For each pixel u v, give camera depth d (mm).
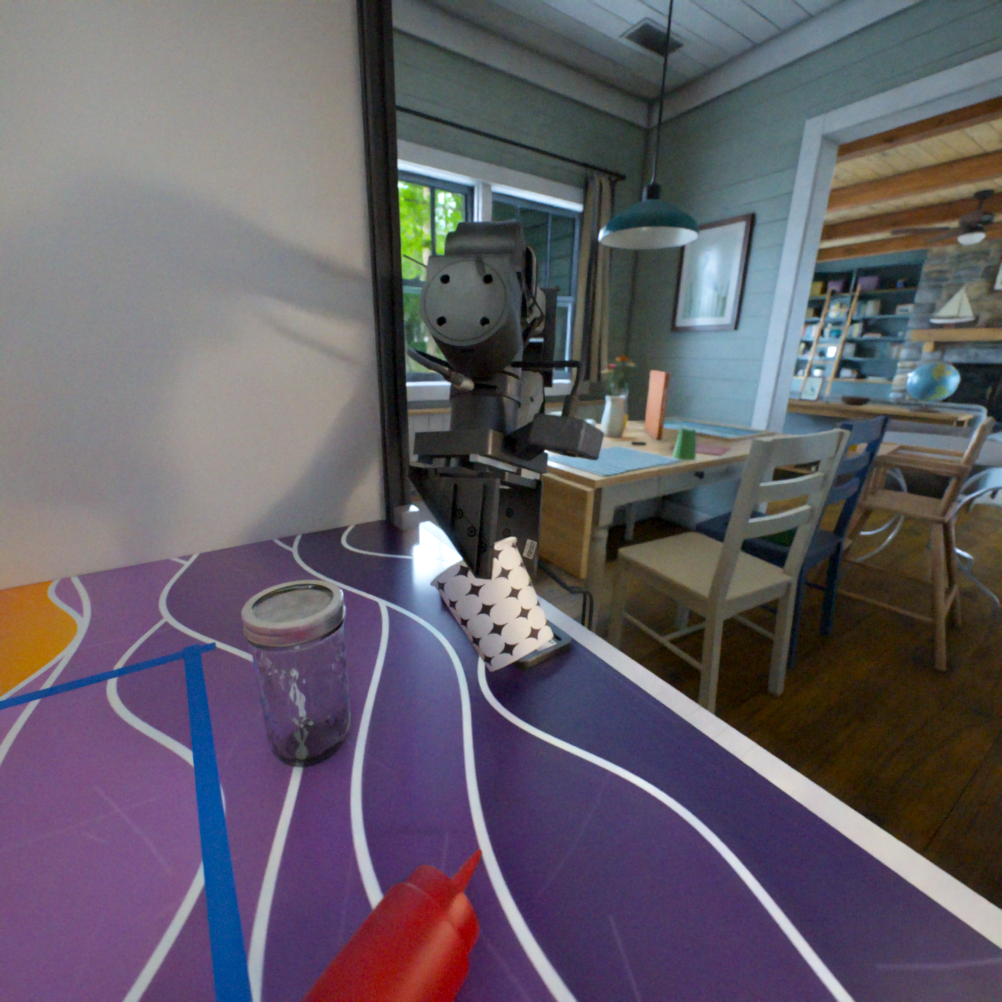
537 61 2510
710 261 2801
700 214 2829
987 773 1332
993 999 236
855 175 4073
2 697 427
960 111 2765
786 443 1215
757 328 2646
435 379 2748
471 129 2336
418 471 364
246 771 359
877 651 1890
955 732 1480
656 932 263
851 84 2124
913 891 285
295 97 656
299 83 654
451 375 337
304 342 745
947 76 1848
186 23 574
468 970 225
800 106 2306
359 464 850
